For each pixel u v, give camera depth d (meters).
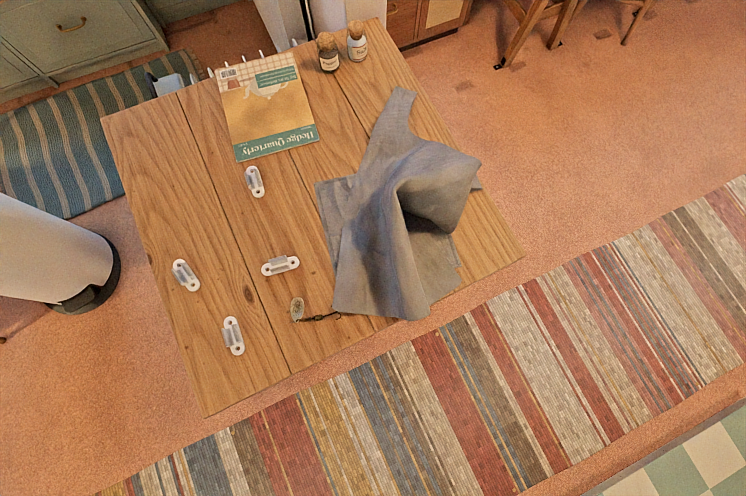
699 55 1.772
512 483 1.236
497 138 1.609
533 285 1.428
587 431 1.288
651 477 1.256
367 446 1.255
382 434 1.266
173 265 0.634
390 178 0.611
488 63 1.720
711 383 1.350
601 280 1.442
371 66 0.767
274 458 1.235
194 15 1.746
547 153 1.597
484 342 1.363
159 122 0.716
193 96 0.734
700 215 1.533
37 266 1.095
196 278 0.629
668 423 1.307
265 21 1.496
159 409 1.269
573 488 1.241
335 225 0.667
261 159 0.700
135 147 0.699
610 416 1.304
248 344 0.606
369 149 0.703
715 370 1.359
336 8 0.826
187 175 0.686
